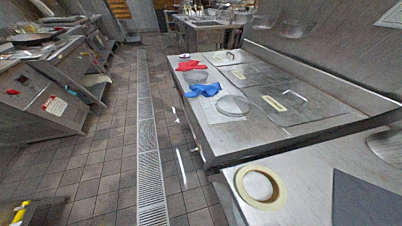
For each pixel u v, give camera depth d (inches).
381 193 10.06
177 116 55.14
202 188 34.66
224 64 28.18
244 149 13.13
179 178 36.59
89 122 53.03
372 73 15.80
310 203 9.67
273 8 25.14
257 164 11.91
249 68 25.73
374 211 9.24
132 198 33.11
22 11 61.62
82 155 42.13
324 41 19.25
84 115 48.93
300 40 22.33
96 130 49.86
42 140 46.65
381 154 12.07
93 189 34.73
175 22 98.11
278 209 8.74
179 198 33.01
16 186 35.46
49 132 39.78
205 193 33.78
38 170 38.65
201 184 35.39
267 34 28.24
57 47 44.69
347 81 17.54
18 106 29.18
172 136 47.42
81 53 51.77
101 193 34.01
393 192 10.10
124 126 51.24
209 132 14.71
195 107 17.97
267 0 25.80
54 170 38.61
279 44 26.28
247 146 13.32
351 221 8.85
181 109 56.22
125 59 104.28
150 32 177.41
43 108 34.44
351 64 17.29
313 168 11.59
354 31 16.13
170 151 42.90
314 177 11.03
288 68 24.77
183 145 44.55
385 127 15.00
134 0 150.48
